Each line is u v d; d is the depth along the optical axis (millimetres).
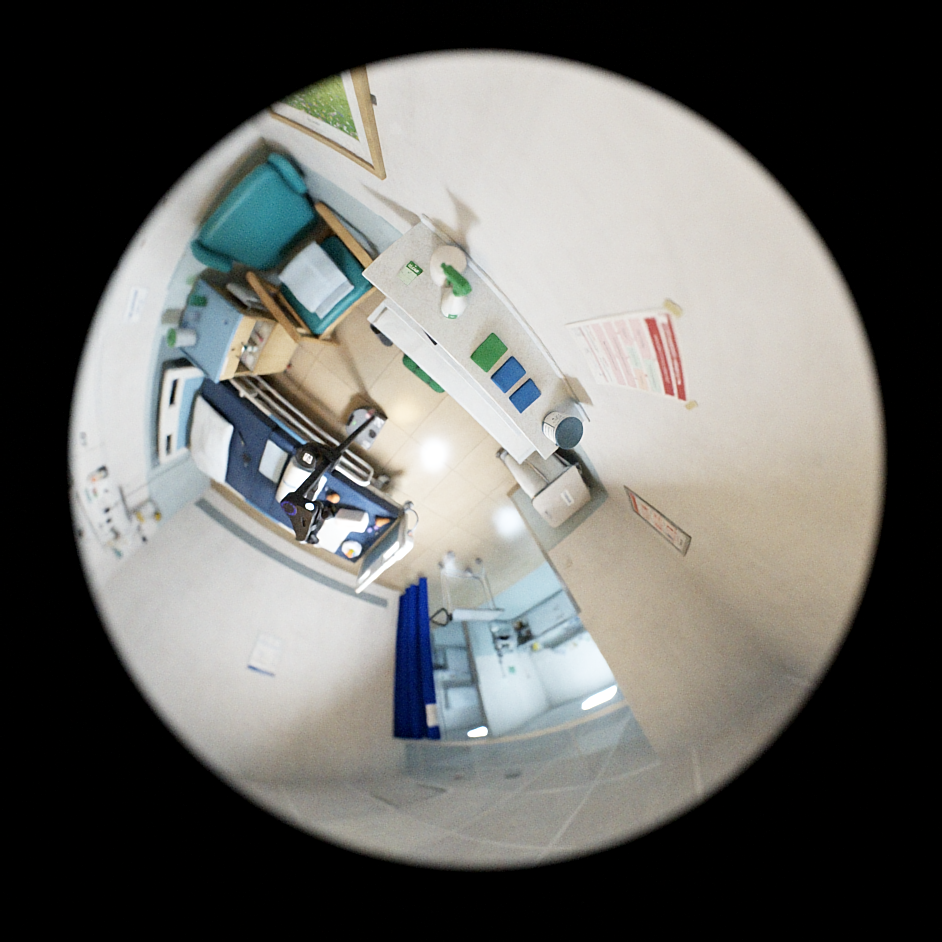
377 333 1421
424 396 1781
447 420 1935
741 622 368
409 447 1966
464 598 3564
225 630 720
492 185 180
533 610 4548
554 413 729
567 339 484
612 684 2332
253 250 404
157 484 541
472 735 2142
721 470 277
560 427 656
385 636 2090
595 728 896
